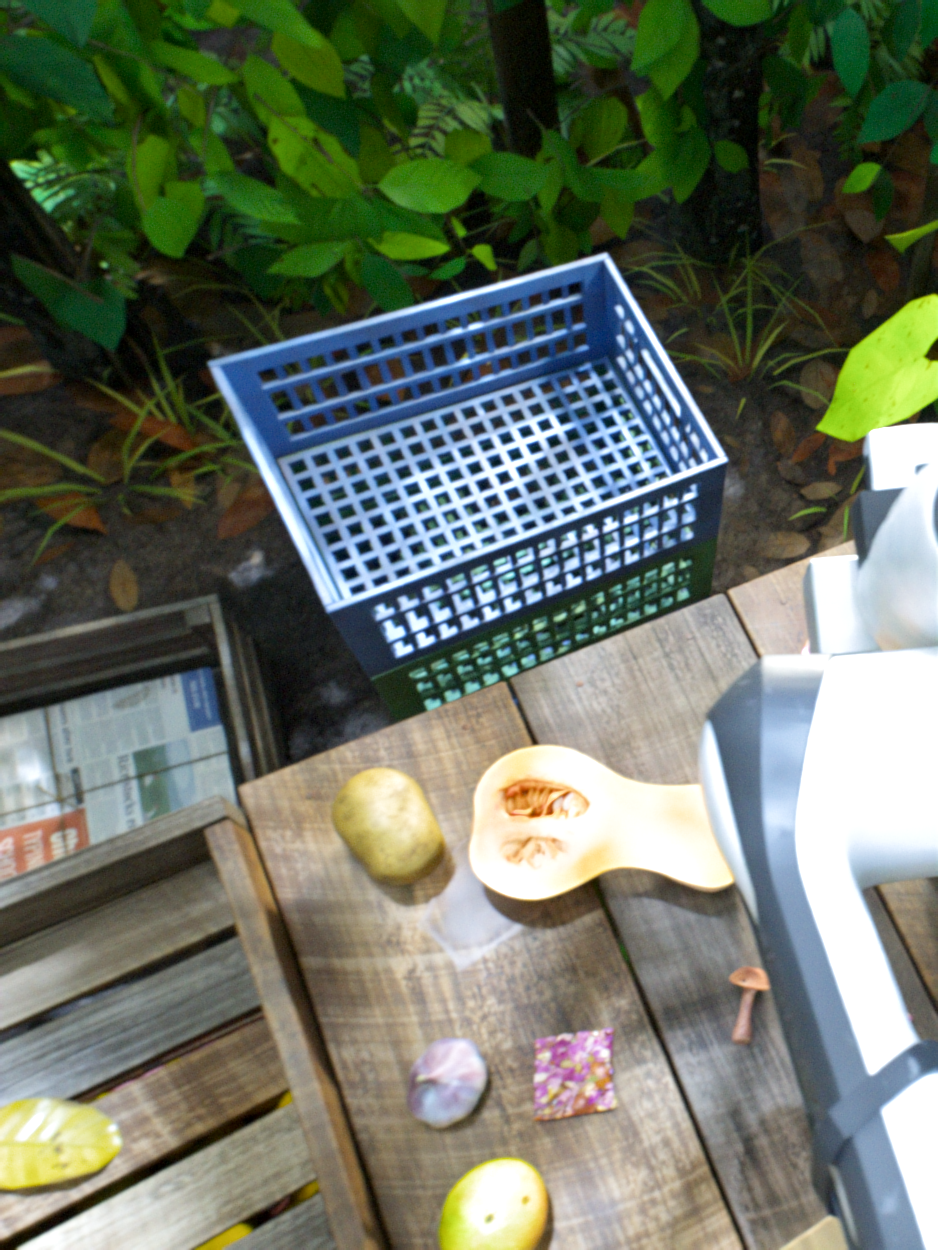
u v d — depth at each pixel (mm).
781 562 2079
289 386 1413
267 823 976
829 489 2119
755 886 422
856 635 624
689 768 1064
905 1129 353
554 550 1386
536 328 2142
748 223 2273
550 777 983
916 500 455
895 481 587
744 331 2271
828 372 2237
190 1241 881
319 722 1804
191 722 1679
